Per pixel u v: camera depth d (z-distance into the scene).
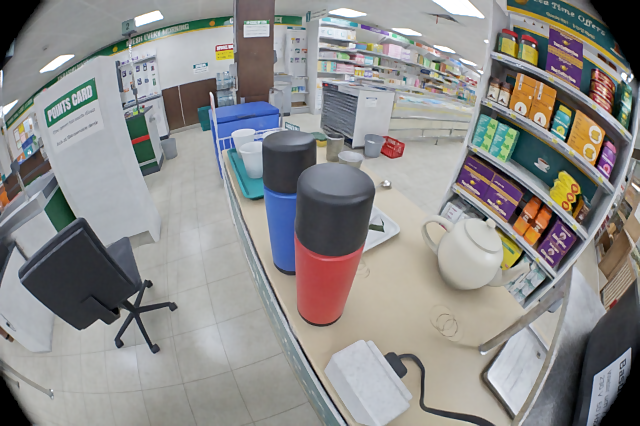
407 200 0.584
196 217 1.756
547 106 0.551
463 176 1.252
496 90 0.814
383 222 0.473
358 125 2.729
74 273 0.400
